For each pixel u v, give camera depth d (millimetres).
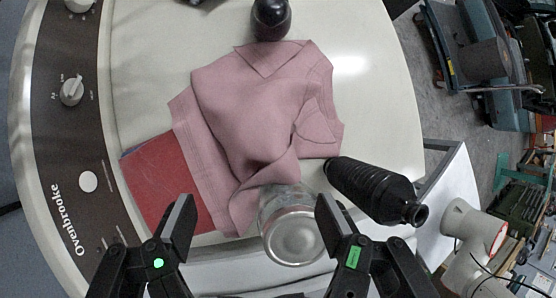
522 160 1756
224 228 250
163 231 69
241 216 248
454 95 1315
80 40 146
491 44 612
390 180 131
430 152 1339
